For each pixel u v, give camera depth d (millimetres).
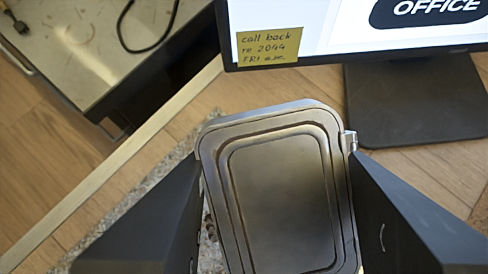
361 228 157
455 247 99
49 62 410
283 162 163
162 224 106
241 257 172
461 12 293
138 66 411
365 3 271
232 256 172
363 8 276
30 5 433
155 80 506
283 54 323
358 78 441
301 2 262
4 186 1218
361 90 436
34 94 1327
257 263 175
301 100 178
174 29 427
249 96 446
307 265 179
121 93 420
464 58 454
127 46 418
